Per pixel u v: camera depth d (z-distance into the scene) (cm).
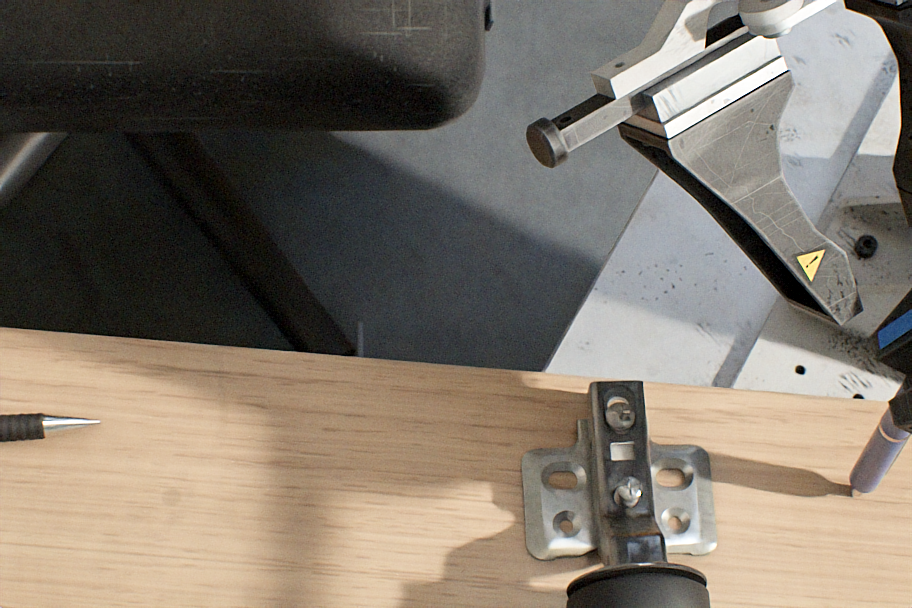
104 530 74.1
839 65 115.5
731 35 60.8
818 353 107.6
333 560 74.1
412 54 113.4
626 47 170.8
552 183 165.5
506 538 74.7
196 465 75.2
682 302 109.4
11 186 149.5
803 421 77.0
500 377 77.1
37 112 113.5
